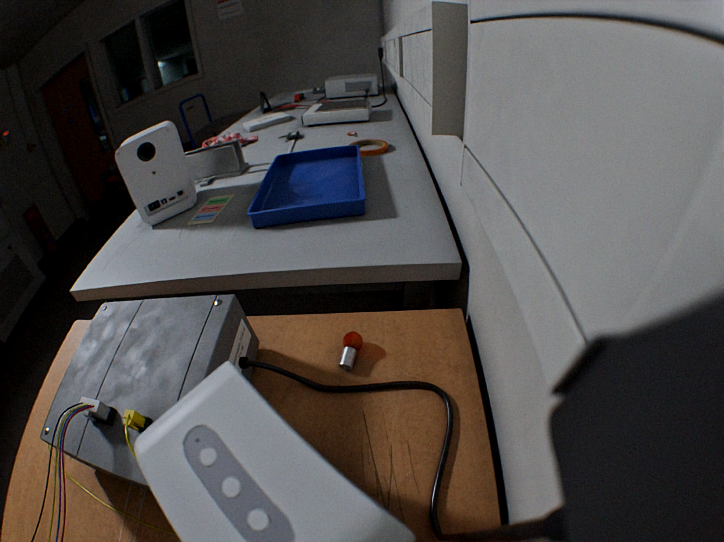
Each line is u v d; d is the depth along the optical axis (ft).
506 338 0.859
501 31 0.312
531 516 0.584
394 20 3.125
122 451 0.589
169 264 1.367
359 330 1.226
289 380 1.085
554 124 0.263
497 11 0.299
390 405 1.000
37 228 6.953
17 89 3.925
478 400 0.984
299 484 0.317
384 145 2.131
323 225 1.466
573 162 0.245
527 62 0.277
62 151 7.071
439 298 1.990
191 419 0.374
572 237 0.270
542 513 0.535
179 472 0.318
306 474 0.325
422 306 1.563
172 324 0.898
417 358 1.121
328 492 0.310
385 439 0.919
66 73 4.926
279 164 2.044
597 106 0.184
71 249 7.975
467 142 0.596
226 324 0.907
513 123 0.363
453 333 1.186
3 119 3.857
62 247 8.116
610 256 0.211
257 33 5.639
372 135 2.453
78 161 7.640
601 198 0.212
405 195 1.630
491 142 0.460
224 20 5.186
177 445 0.345
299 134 2.673
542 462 0.583
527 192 0.361
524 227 0.396
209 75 6.333
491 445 0.954
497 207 0.478
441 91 0.866
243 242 1.426
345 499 0.303
